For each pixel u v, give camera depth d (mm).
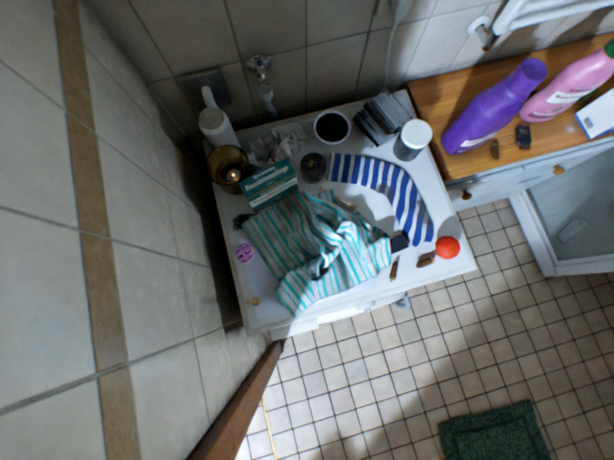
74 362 266
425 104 888
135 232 434
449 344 1498
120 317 347
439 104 889
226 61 653
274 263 732
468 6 693
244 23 579
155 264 468
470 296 1551
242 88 744
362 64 780
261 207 741
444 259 737
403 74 869
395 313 1530
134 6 496
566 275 1575
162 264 492
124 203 425
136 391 341
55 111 332
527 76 596
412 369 1472
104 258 348
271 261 733
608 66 670
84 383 271
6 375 207
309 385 1455
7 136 261
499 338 1506
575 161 1134
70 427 245
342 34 669
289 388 1451
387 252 718
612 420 1426
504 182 1146
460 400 1443
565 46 935
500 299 1547
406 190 767
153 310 424
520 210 1608
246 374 819
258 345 1081
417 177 784
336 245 704
